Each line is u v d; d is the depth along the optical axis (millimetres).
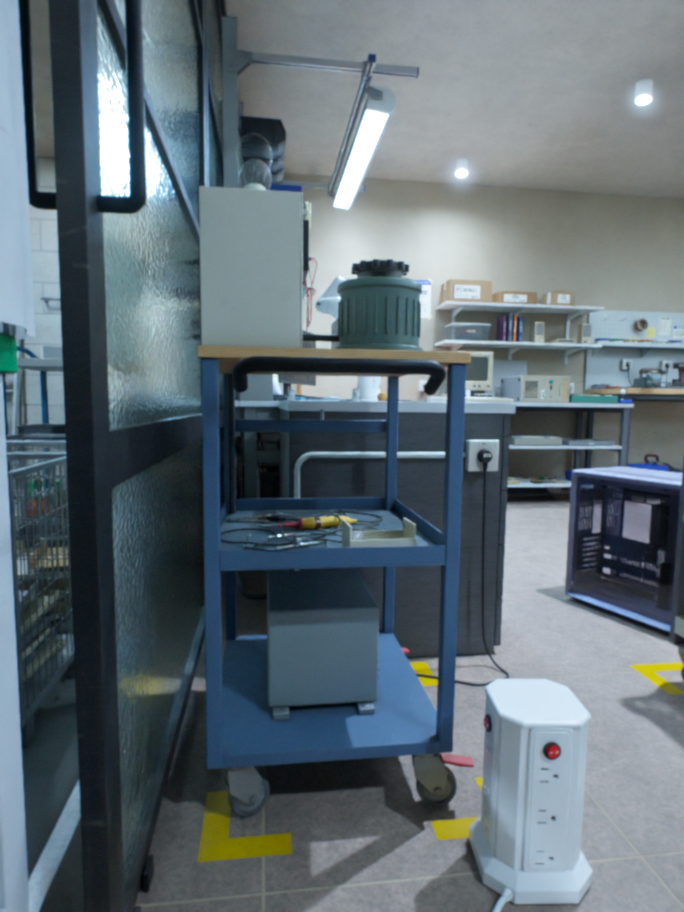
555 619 1946
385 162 4183
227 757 951
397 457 1542
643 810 1029
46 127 3711
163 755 1094
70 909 814
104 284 656
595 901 838
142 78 623
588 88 3178
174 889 850
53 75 573
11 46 516
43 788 1067
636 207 4787
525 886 829
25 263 541
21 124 535
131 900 785
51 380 4336
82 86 579
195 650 1558
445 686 988
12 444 1939
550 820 829
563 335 4824
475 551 1622
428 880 871
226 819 993
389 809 1023
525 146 3897
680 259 4887
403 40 2779
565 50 2841
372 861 906
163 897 836
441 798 1027
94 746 652
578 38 2748
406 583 1606
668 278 4891
